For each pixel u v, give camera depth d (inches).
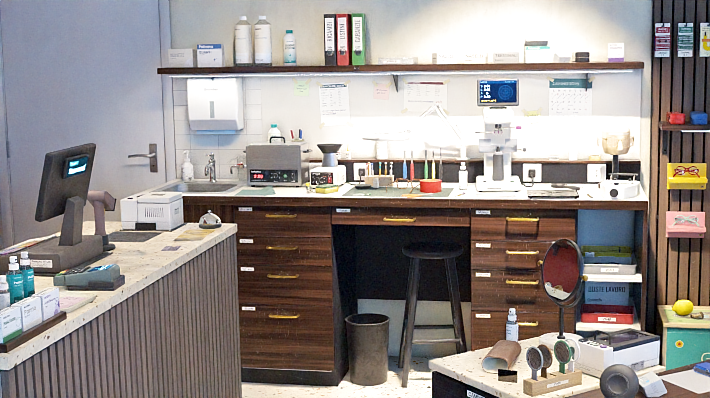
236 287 158.38
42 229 224.53
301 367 193.60
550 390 102.31
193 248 139.66
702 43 190.18
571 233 180.77
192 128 210.93
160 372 128.63
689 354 188.54
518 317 184.65
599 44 197.36
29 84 220.22
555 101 199.96
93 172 220.39
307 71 199.75
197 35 211.73
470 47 201.95
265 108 210.86
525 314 184.34
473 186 197.44
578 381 104.18
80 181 132.26
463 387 108.95
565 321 183.19
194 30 211.70
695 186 196.24
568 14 197.62
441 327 203.85
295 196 189.14
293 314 192.37
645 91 197.04
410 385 195.68
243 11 209.24
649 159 198.47
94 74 217.16
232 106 207.58
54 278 117.47
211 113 208.57
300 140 207.69
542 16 198.57
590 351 106.54
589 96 198.64
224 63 207.35
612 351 105.65
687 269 199.22
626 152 189.04
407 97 205.15
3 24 219.36
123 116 217.31
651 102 195.95
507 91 189.98
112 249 139.15
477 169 201.57
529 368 109.88
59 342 102.57
